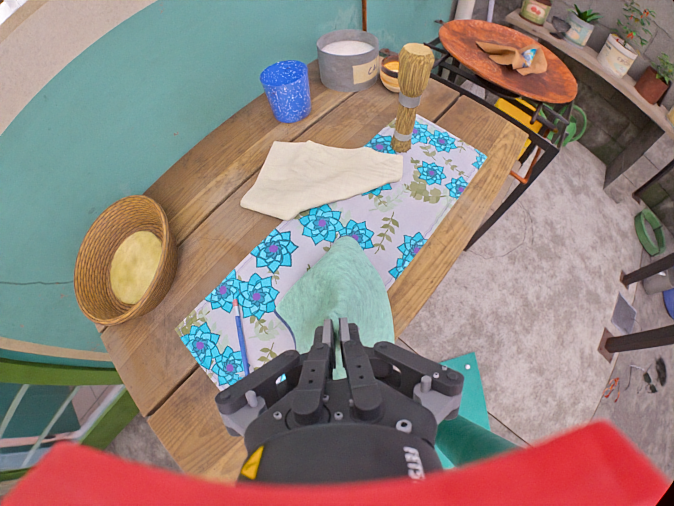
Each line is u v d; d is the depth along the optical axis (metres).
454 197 0.374
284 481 0.051
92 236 0.360
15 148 0.214
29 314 0.344
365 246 0.358
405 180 0.393
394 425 0.090
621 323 0.844
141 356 0.326
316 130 0.454
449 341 0.984
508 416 0.817
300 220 0.384
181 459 0.264
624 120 0.924
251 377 0.132
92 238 0.361
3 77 0.150
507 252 1.096
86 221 0.382
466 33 0.645
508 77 0.545
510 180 1.018
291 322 0.318
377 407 0.093
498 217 0.816
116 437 0.908
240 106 0.512
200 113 0.451
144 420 0.948
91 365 0.576
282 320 0.325
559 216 1.128
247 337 0.326
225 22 0.355
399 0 0.600
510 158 0.394
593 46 0.810
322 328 0.192
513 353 0.919
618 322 0.851
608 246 1.017
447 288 1.071
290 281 0.350
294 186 0.391
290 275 0.354
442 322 1.018
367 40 0.465
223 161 0.450
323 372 0.124
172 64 0.344
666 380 0.629
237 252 0.376
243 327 0.332
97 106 0.291
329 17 0.499
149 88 0.341
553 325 0.930
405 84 0.294
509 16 0.925
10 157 0.213
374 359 0.146
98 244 0.372
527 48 0.552
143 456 0.872
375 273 0.300
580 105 1.135
